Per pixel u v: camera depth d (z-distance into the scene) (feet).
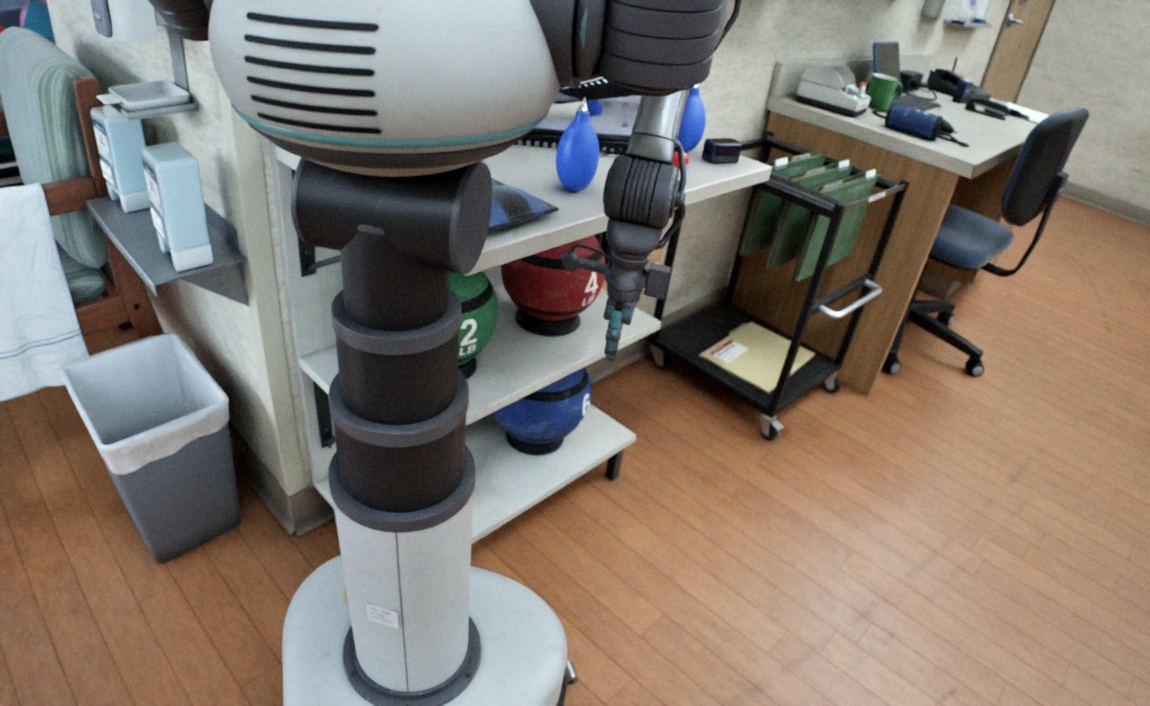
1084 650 4.245
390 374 1.906
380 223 1.688
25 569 3.940
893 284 6.024
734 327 6.777
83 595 3.858
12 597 3.767
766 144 6.177
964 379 7.057
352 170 1.499
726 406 6.210
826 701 3.838
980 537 5.087
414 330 1.880
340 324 1.872
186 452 3.857
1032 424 6.476
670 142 2.063
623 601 4.334
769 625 4.269
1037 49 13.580
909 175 5.592
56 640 3.591
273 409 3.903
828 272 6.455
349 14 1.196
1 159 5.592
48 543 4.126
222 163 3.255
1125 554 5.046
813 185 5.239
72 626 3.679
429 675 2.704
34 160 3.951
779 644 4.153
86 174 3.831
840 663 4.064
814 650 4.132
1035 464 5.934
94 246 4.063
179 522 4.070
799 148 5.919
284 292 3.614
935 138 5.606
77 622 3.705
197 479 4.013
